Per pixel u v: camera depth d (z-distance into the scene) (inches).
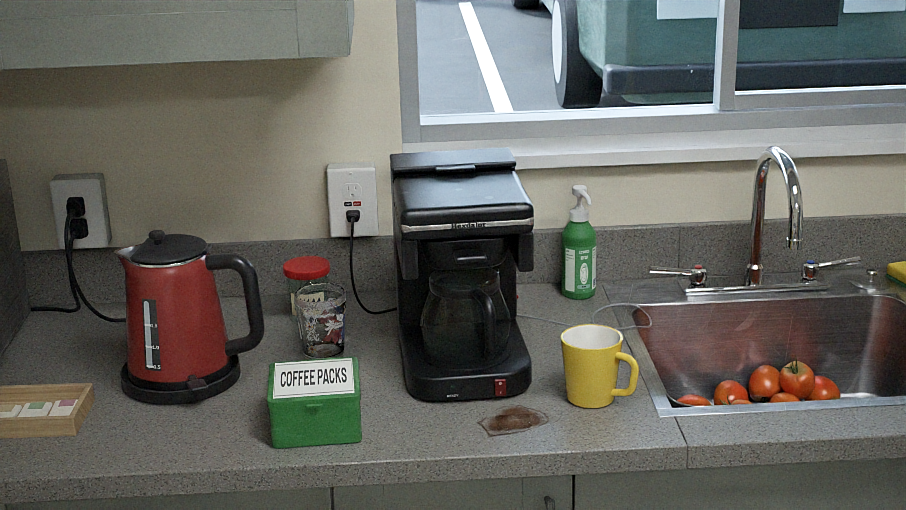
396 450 67.61
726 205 88.66
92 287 87.44
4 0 68.46
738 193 88.39
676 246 88.72
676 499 70.30
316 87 84.05
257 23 69.34
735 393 84.06
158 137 84.68
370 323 83.44
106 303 87.85
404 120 88.83
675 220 88.86
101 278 87.24
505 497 69.65
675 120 89.91
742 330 85.88
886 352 86.14
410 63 87.39
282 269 87.73
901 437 67.82
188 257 71.86
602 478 69.55
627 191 87.88
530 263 70.66
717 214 88.87
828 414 70.09
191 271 72.13
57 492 66.22
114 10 68.97
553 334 81.04
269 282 88.02
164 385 73.20
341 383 68.66
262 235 87.58
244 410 72.37
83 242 85.31
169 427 70.70
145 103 83.80
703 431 68.67
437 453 67.20
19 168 84.93
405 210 68.71
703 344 86.03
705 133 89.70
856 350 86.77
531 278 89.00
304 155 85.68
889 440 67.85
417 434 69.20
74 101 83.50
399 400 73.03
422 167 74.54
